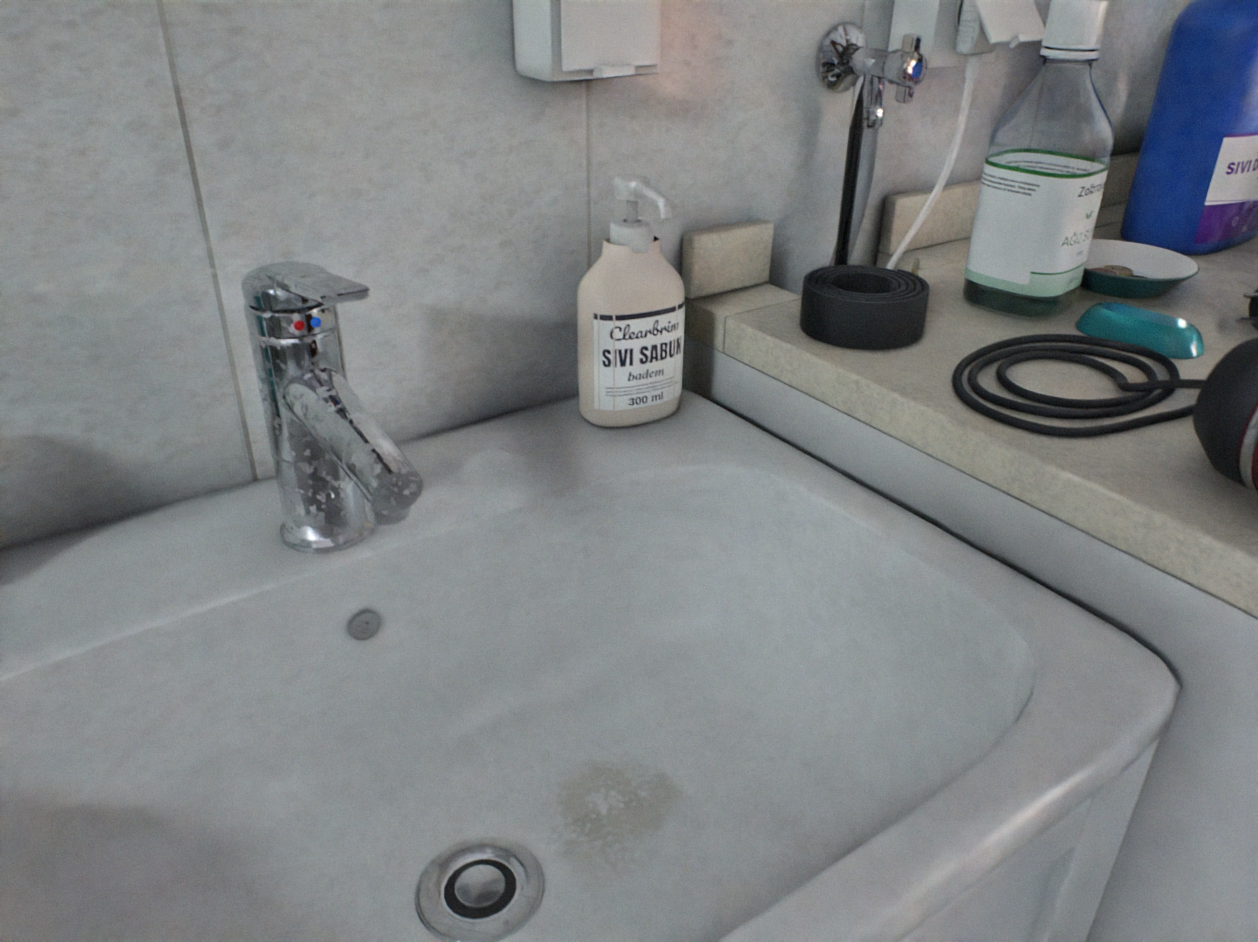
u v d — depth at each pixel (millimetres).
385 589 577
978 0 731
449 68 597
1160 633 521
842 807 577
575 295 720
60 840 504
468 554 603
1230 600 483
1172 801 544
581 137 669
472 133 623
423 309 653
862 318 669
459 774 597
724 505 678
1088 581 548
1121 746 446
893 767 585
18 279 511
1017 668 514
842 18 760
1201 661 507
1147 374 649
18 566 540
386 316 640
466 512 601
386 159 598
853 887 373
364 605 572
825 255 856
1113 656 496
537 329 712
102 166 512
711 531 685
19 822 490
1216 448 507
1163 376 657
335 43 554
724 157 748
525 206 666
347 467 466
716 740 626
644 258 660
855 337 677
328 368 515
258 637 540
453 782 592
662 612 696
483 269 667
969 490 598
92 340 543
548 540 635
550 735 628
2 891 487
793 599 657
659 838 562
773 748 618
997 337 712
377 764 593
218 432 606
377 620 577
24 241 506
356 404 491
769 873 541
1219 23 814
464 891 526
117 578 533
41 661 477
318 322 501
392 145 596
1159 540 505
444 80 599
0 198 492
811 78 766
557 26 578
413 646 601
